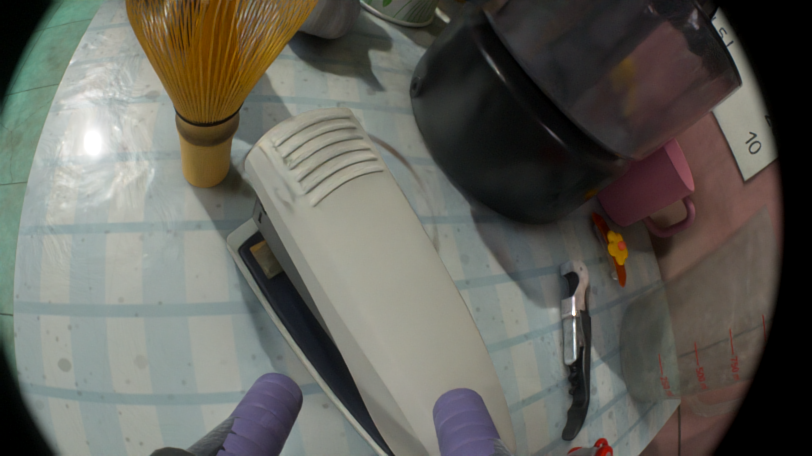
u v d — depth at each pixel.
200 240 0.145
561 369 0.197
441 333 0.098
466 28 0.173
